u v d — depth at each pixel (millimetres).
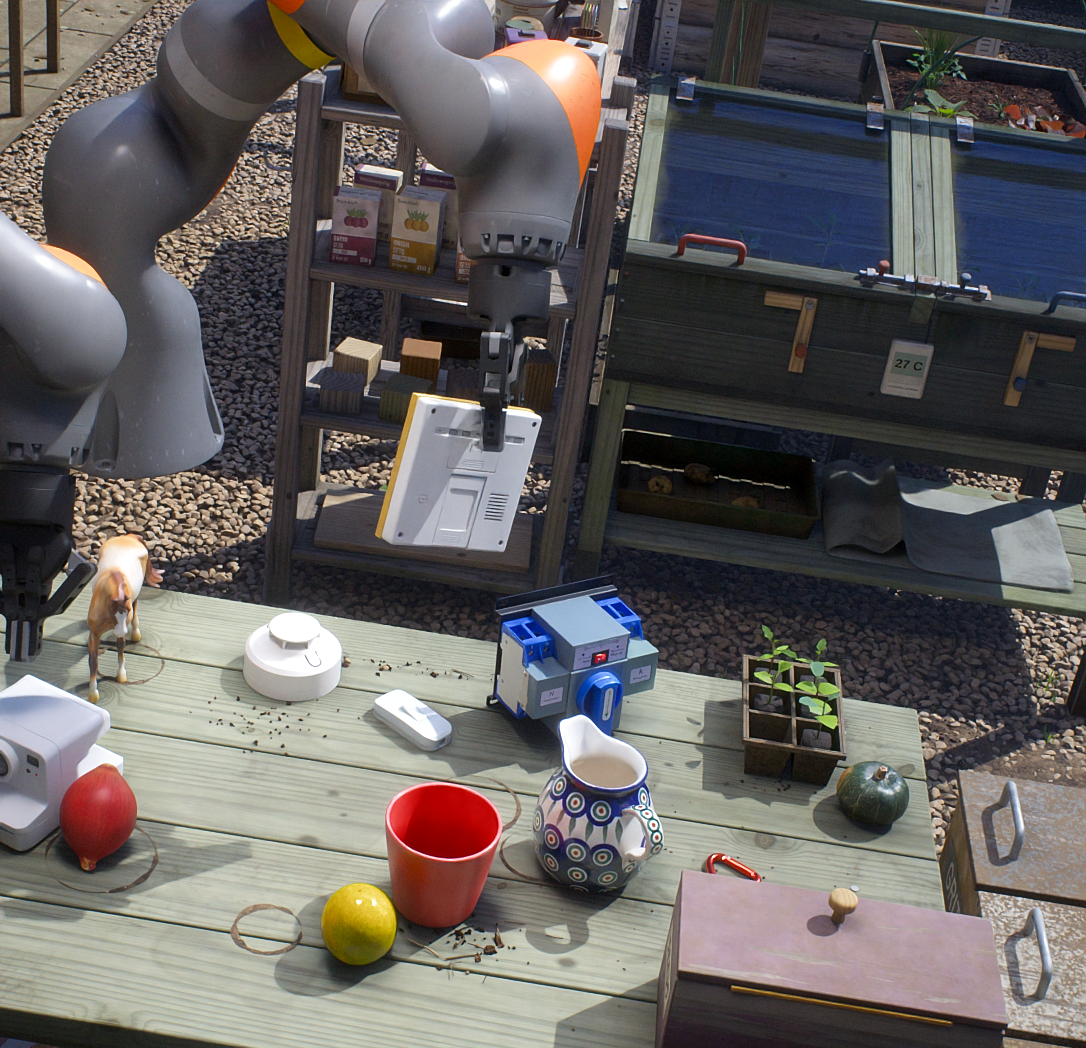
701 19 6542
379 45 1745
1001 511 3699
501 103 1613
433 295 3123
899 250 3147
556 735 1954
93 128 2134
